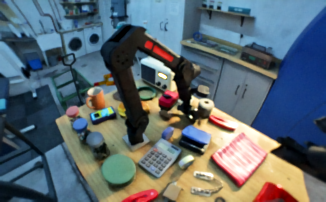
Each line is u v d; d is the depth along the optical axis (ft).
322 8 3.587
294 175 1.445
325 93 3.209
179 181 1.459
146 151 1.787
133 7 8.901
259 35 4.705
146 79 3.015
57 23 10.814
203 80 5.908
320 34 2.902
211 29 6.120
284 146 0.912
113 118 2.243
